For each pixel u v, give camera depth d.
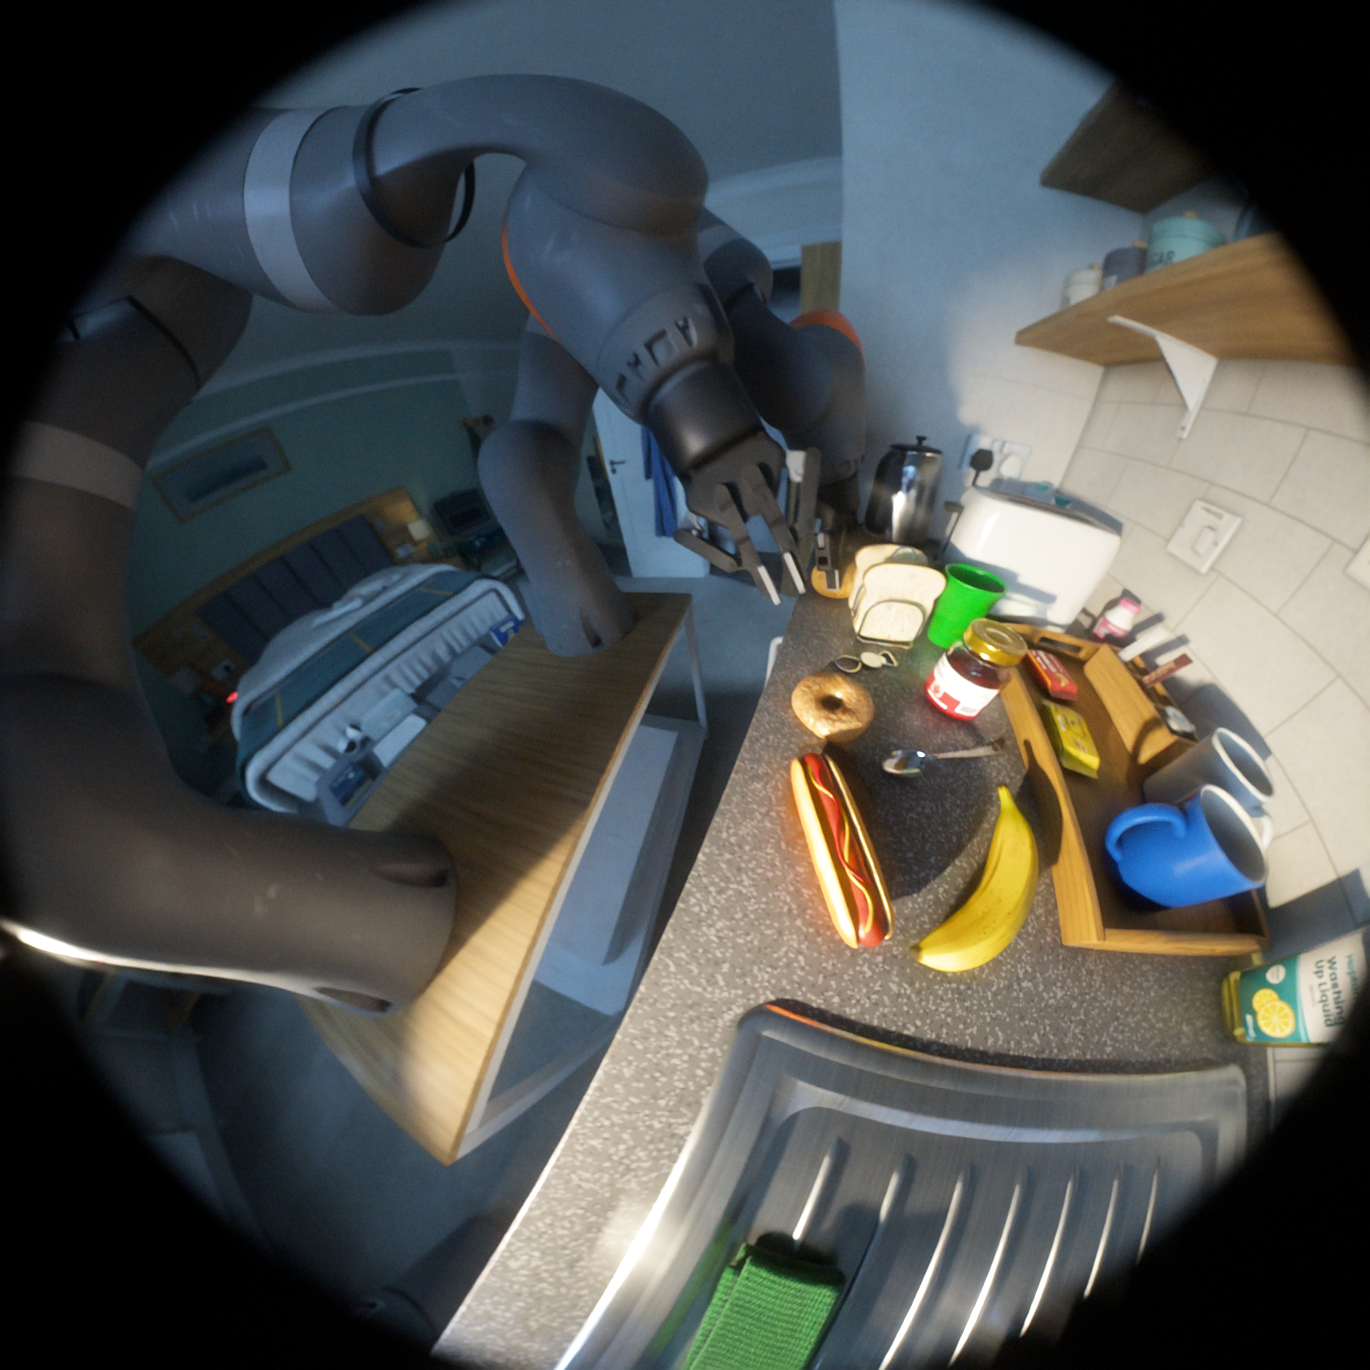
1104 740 0.211
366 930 0.171
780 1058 0.113
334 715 0.831
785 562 0.215
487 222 0.637
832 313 0.212
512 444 0.338
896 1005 0.124
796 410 0.256
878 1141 0.072
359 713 0.925
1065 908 0.128
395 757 0.797
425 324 1.285
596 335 0.124
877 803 0.224
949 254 0.262
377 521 1.775
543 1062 0.510
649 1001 0.142
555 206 0.066
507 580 3.041
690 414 0.150
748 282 0.198
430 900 0.244
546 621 0.579
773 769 0.258
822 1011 0.130
